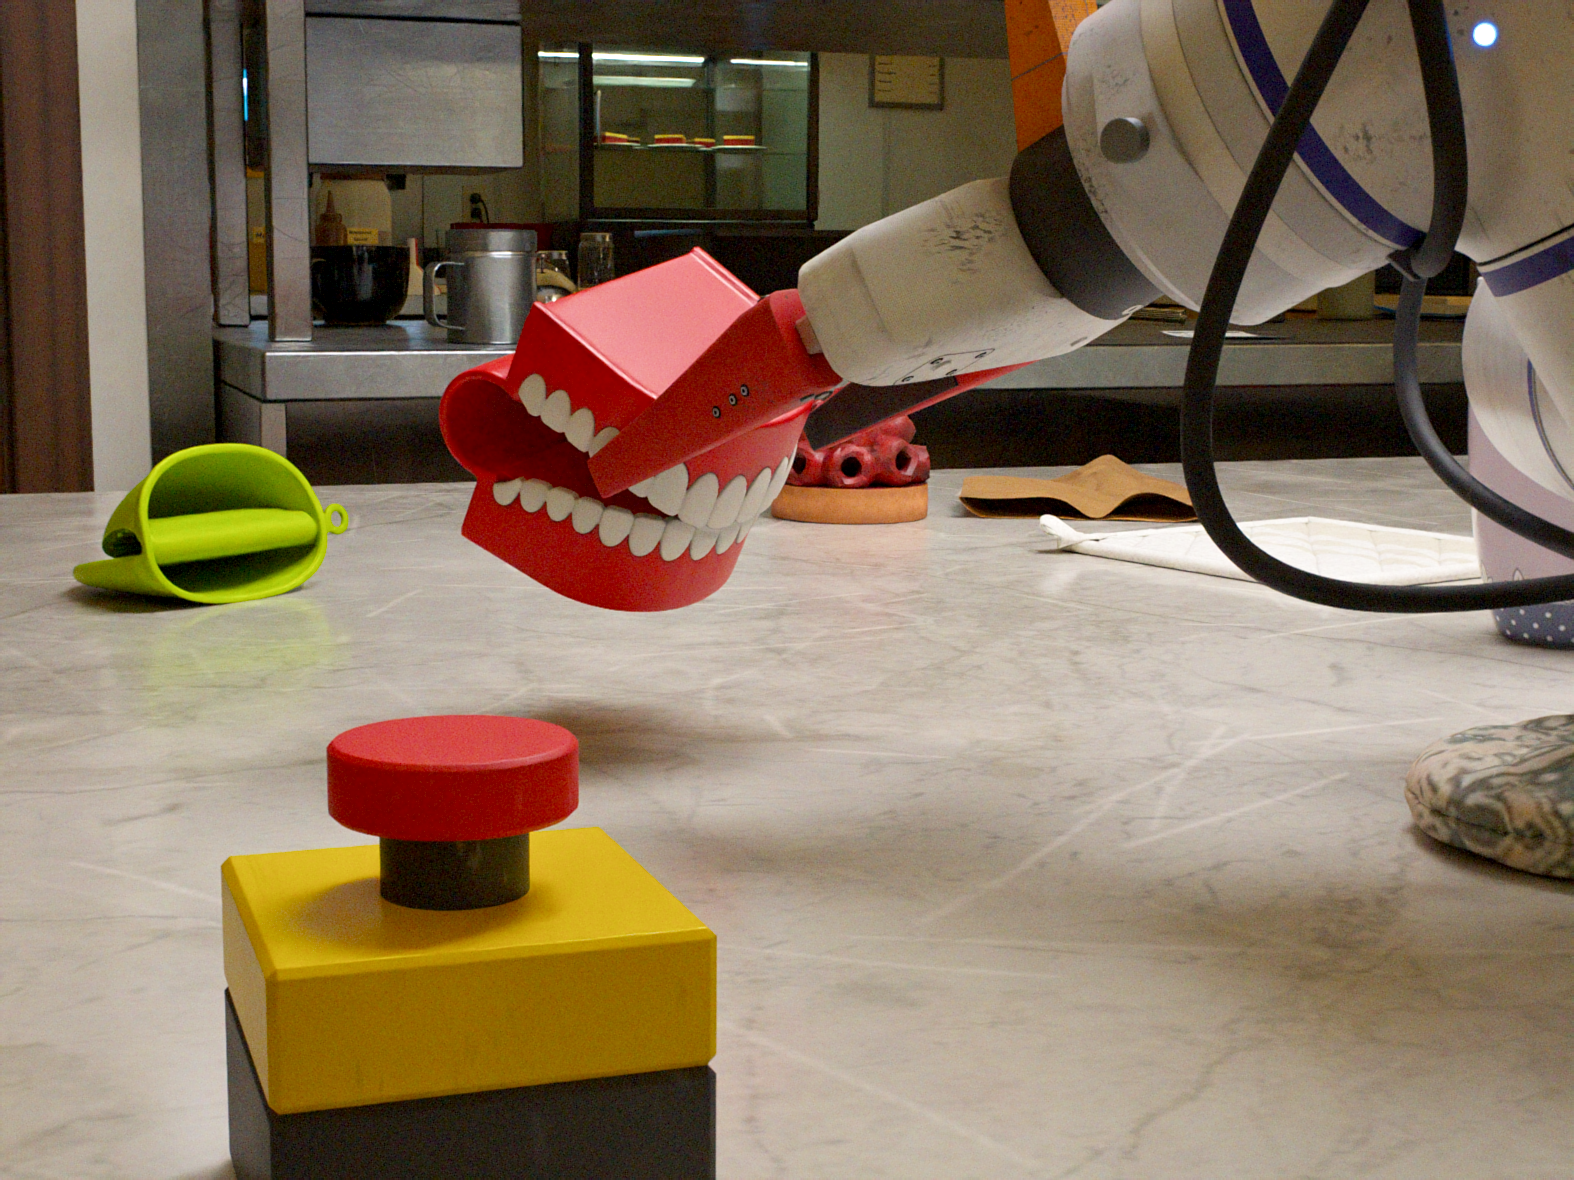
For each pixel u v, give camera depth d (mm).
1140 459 2019
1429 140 526
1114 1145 401
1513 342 640
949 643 927
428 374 1670
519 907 356
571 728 755
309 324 1787
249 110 2195
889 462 1345
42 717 767
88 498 1462
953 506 1446
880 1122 411
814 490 1345
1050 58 610
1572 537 639
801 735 746
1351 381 1941
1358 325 2469
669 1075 346
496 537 715
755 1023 464
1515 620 927
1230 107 542
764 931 528
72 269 1844
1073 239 600
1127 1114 416
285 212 1769
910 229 599
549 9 1999
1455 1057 447
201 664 869
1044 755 718
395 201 6318
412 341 1819
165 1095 422
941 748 727
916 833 619
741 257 4418
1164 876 577
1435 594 583
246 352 1710
